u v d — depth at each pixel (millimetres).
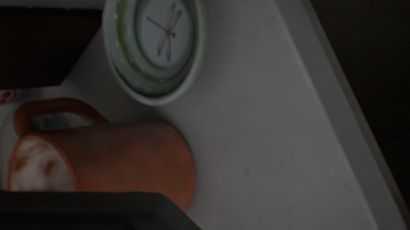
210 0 360
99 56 445
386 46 1074
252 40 340
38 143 362
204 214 385
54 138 329
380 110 1097
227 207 369
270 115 337
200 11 335
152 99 372
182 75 368
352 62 1126
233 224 368
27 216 168
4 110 559
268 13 330
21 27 392
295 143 327
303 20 339
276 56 330
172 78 376
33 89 517
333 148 311
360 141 323
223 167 368
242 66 348
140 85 389
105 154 337
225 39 355
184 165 375
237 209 364
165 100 364
